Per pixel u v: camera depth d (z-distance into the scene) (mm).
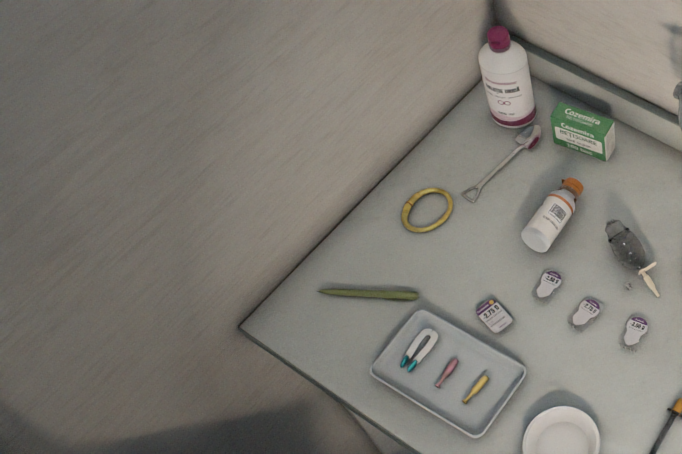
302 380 1301
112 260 894
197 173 941
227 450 1216
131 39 797
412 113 1235
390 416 1051
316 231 1169
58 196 805
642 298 1145
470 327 1117
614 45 1197
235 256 1053
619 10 1135
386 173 1247
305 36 988
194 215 965
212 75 899
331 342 1102
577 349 1104
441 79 1258
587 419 1036
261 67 952
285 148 1044
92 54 770
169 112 872
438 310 1129
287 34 963
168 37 831
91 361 929
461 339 1103
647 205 1224
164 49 833
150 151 874
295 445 1366
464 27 1248
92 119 800
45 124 761
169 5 816
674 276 1164
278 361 1227
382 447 1586
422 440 1036
